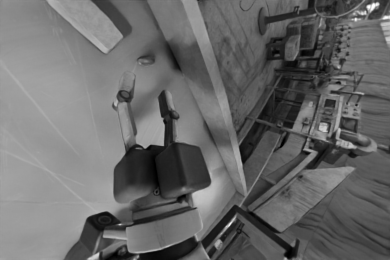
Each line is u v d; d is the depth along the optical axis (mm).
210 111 271
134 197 58
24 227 128
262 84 2302
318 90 1875
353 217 1508
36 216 136
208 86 212
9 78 93
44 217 142
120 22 143
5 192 109
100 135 171
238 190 705
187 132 294
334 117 1436
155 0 143
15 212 119
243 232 1089
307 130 1543
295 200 1123
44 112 120
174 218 55
